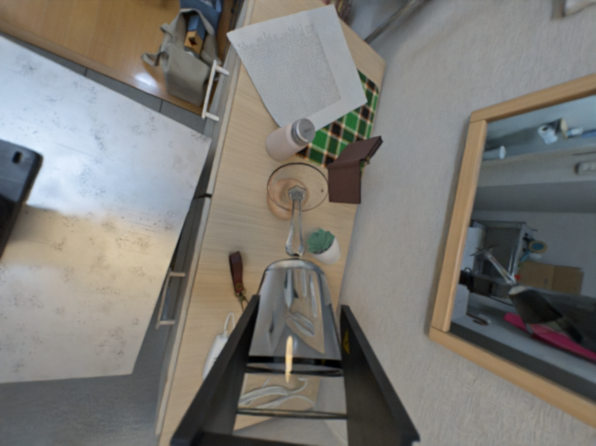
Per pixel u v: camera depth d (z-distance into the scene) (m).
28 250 0.266
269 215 0.420
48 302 0.279
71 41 0.904
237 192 0.384
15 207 0.251
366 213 0.526
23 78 0.252
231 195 0.379
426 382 0.348
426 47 0.468
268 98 0.396
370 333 0.453
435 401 0.332
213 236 0.369
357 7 0.737
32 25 0.846
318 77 0.445
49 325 0.281
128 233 0.316
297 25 0.411
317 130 0.456
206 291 0.371
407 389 0.370
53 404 0.426
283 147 0.353
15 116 0.251
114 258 0.310
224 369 0.064
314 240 0.424
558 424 0.233
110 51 0.968
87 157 0.286
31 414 0.400
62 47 0.889
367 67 0.518
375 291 0.462
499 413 0.272
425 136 0.430
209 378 0.060
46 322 0.280
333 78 0.464
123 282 0.318
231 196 0.379
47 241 0.274
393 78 0.534
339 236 0.520
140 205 0.320
